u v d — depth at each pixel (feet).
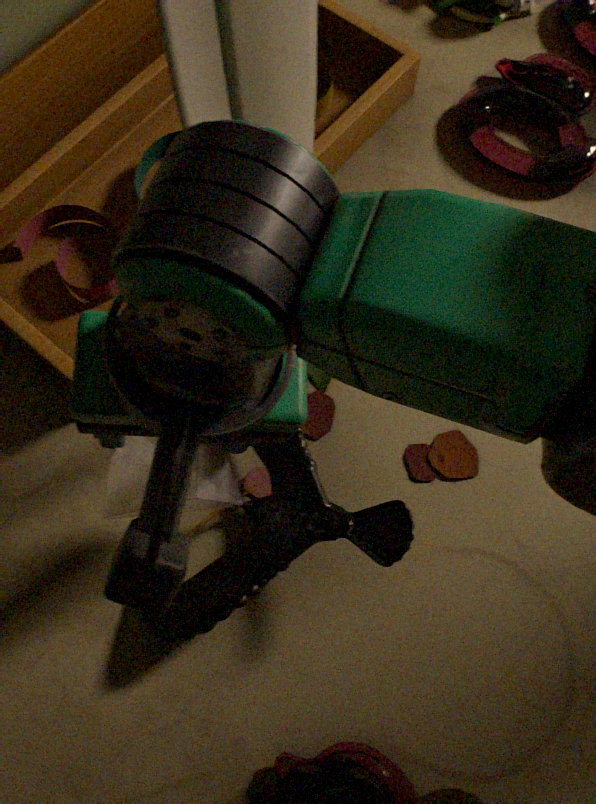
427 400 0.487
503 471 1.246
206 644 1.152
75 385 0.721
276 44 0.602
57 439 1.278
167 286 0.429
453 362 0.421
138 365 0.618
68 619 1.168
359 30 1.471
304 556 1.200
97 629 1.162
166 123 1.489
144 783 1.081
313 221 0.456
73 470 1.258
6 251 1.385
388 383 0.484
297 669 1.137
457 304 0.404
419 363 0.439
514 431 0.441
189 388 0.614
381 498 1.233
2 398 1.308
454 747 1.093
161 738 1.103
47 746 1.100
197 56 0.682
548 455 0.446
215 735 1.104
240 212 0.426
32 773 1.087
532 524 1.213
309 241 0.456
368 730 1.104
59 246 1.326
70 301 1.343
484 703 1.115
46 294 1.349
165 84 1.475
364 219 0.448
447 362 0.424
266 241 0.429
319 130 1.477
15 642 1.156
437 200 0.436
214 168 0.436
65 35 1.333
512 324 0.399
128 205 1.418
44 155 1.361
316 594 1.178
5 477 1.255
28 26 1.289
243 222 0.425
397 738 1.099
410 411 1.288
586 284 0.403
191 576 1.191
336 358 0.476
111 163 1.455
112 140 1.455
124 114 1.433
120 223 1.403
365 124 1.436
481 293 0.407
